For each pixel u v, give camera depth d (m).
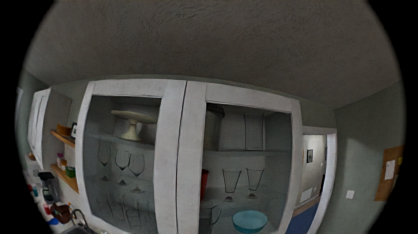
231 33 0.388
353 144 0.588
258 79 0.716
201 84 0.387
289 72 0.573
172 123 0.342
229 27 0.358
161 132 0.331
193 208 0.286
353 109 0.634
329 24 0.167
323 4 0.106
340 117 0.856
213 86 0.391
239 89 0.404
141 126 0.604
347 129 0.722
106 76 0.652
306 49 0.360
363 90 0.367
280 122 0.562
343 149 0.739
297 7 0.183
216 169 0.610
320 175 2.170
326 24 0.177
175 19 0.319
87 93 0.308
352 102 0.641
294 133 0.399
